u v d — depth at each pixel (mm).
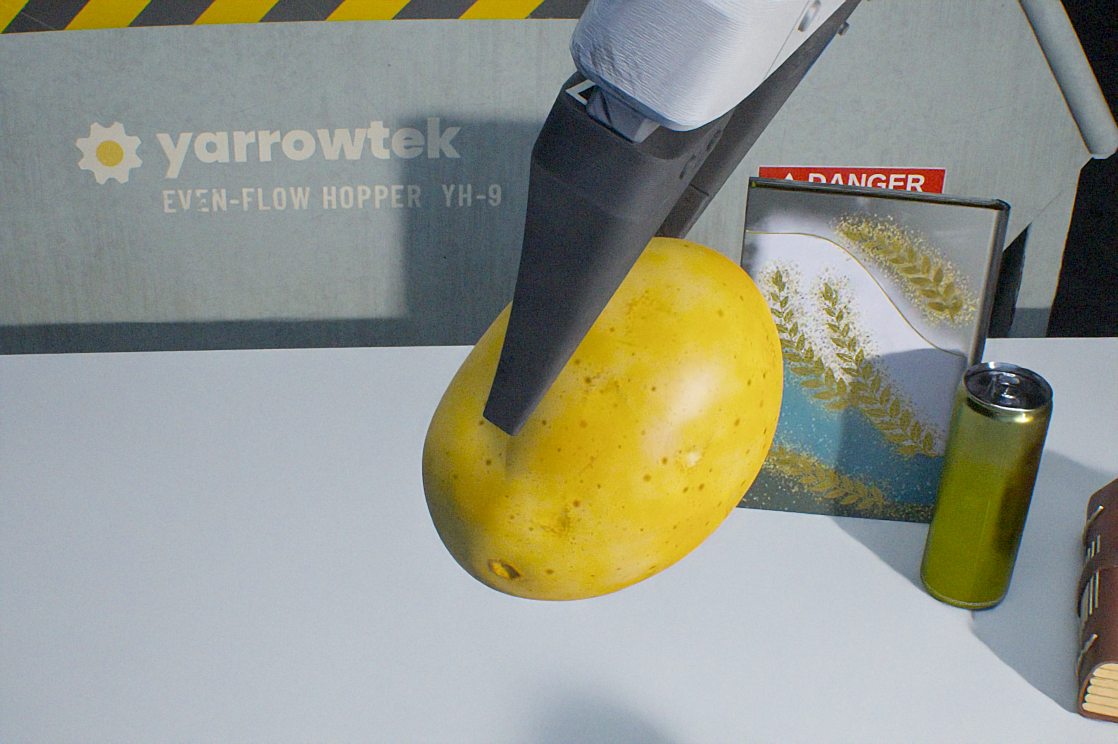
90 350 1214
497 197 1176
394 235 1186
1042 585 846
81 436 952
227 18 1080
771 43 215
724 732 739
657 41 206
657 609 822
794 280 824
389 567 847
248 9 1078
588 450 306
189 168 1140
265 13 1081
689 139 226
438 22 1098
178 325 1210
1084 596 802
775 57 226
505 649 789
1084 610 791
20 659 764
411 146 1148
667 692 764
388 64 1112
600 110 218
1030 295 1280
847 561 863
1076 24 4379
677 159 221
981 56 1146
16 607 800
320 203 1166
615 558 317
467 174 1164
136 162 1132
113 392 1000
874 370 847
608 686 767
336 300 1211
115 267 1177
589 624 809
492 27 1104
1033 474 783
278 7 1080
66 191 1139
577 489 308
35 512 878
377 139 1142
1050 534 889
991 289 813
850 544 877
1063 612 824
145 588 821
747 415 317
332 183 1158
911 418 860
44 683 749
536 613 816
